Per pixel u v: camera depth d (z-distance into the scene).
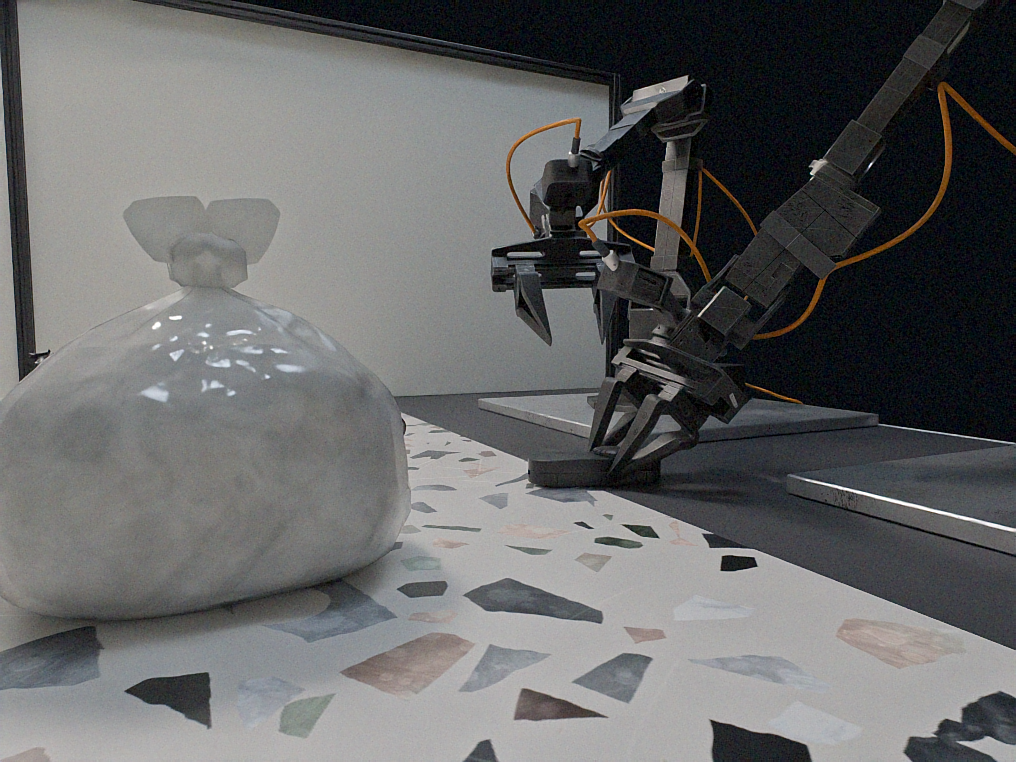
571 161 0.666
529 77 1.351
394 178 1.250
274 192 1.163
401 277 1.269
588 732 0.226
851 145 0.538
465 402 1.190
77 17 1.026
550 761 0.211
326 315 1.216
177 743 0.219
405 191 1.260
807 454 0.715
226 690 0.251
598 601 0.332
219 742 0.220
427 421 0.956
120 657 0.276
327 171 1.198
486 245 1.338
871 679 0.259
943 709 0.239
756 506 0.510
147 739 0.221
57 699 0.245
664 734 0.224
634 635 0.296
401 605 0.327
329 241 1.208
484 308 1.346
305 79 1.171
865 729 0.227
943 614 0.320
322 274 1.207
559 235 0.721
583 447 0.755
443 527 0.453
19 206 1.000
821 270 0.556
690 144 0.986
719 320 0.564
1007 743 0.220
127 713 0.236
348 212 1.219
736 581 0.358
